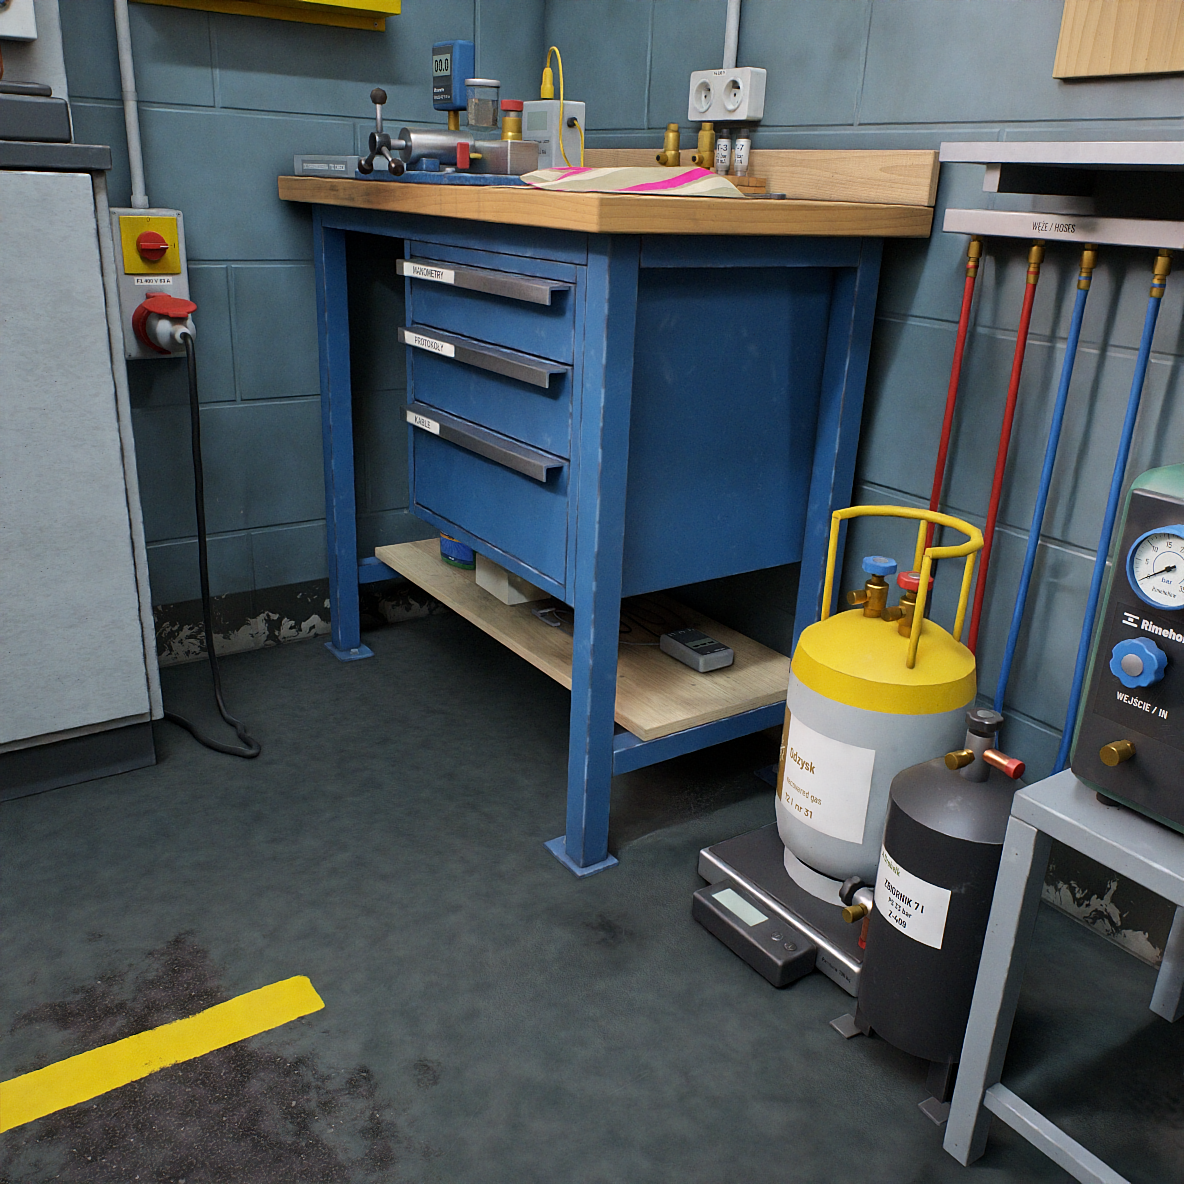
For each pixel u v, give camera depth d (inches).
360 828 64.37
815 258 56.70
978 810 42.58
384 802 67.14
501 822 65.60
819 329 61.00
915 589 51.42
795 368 60.89
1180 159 40.49
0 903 56.53
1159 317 49.89
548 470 57.08
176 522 80.94
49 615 62.00
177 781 68.43
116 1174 41.70
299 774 69.83
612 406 52.34
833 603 66.23
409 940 55.15
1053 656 57.34
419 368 67.46
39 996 50.38
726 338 57.41
